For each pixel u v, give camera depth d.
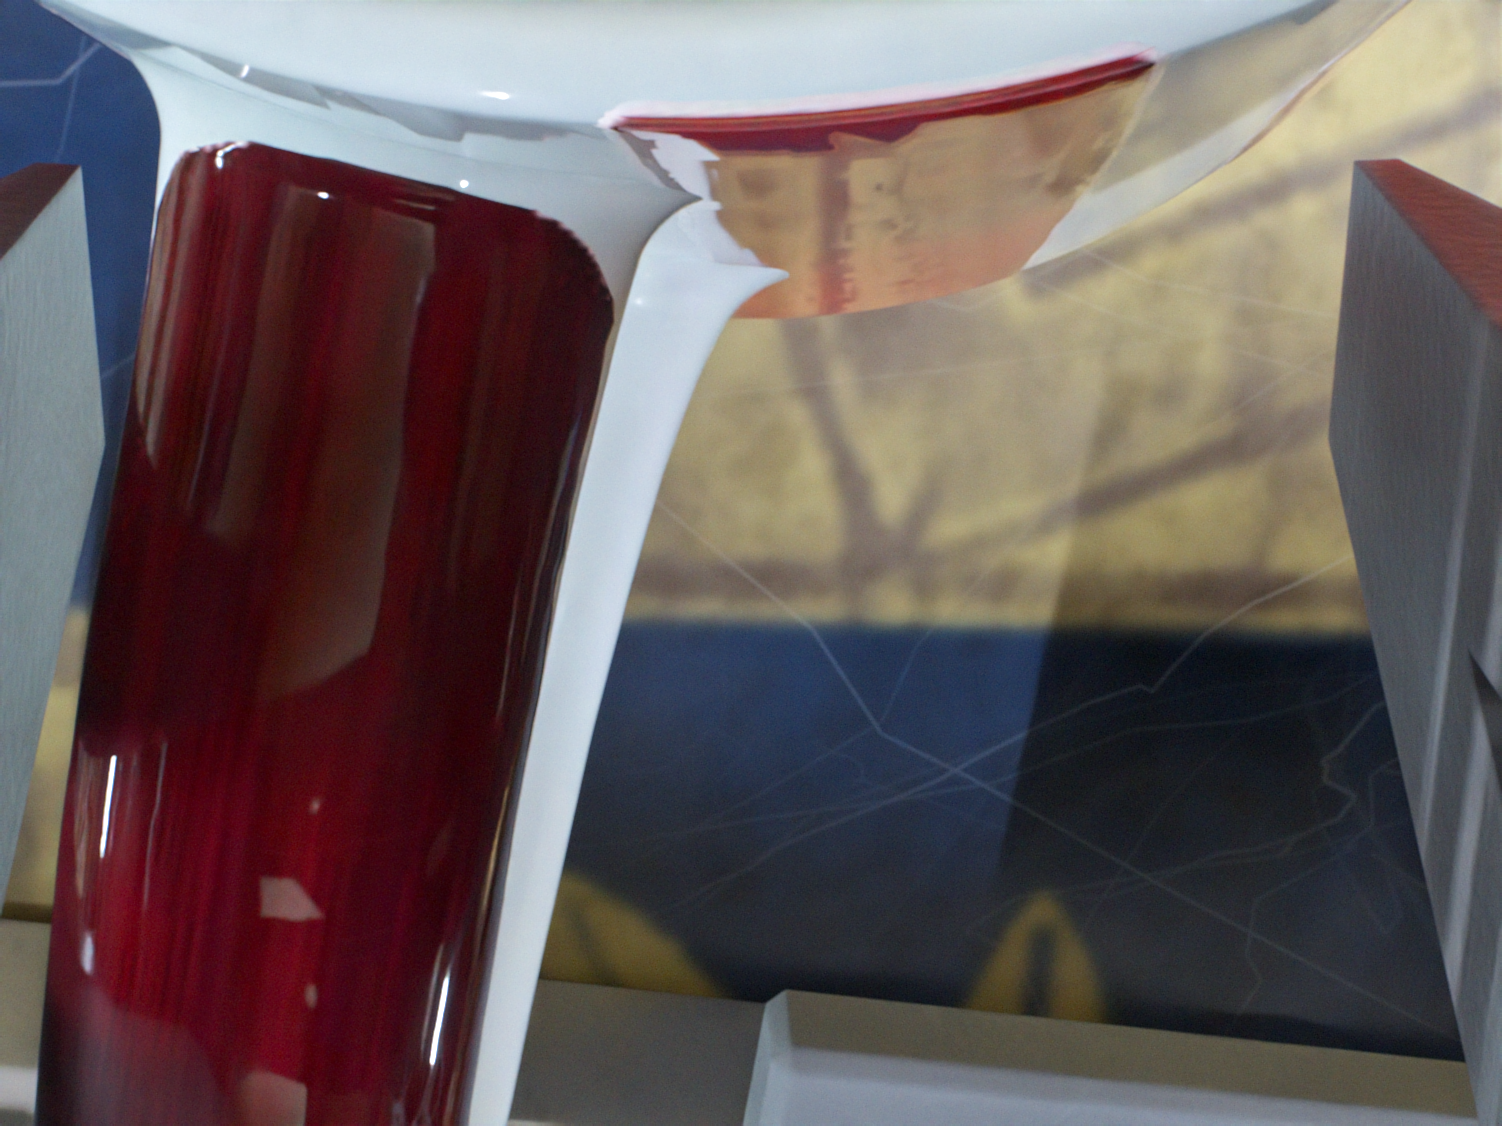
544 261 0.119
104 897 0.122
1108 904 0.280
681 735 0.270
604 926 0.277
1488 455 0.128
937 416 0.260
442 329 0.118
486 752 0.121
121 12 0.097
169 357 0.119
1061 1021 0.231
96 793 0.121
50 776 0.267
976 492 0.263
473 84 0.097
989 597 0.267
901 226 0.141
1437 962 0.285
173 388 0.119
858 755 0.272
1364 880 0.281
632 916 0.276
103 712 0.121
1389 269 0.139
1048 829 0.276
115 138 0.245
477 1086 0.149
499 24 0.097
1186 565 0.267
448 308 0.118
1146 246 0.256
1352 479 0.146
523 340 0.119
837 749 0.272
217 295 0.119
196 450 0.119
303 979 0.122
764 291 0.173
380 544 0.119
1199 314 0.259
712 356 0.257
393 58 0.097
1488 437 0.128
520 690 0.121
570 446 0.120
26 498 0.137
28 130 0.245
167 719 0.120
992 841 0.276
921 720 0.271
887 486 0.262
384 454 0.119
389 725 0.120
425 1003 0.123
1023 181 0.132
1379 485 0.142
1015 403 0.260
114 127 0.245
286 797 0.120
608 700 0.268
